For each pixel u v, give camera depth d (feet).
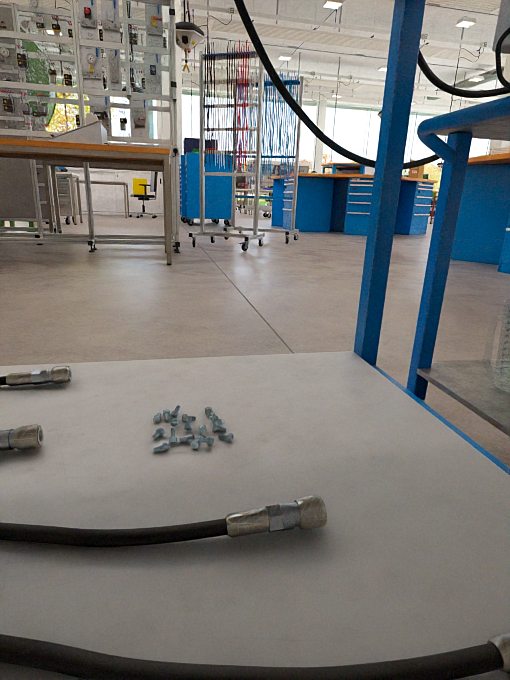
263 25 45.784
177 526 1.176
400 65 2.171
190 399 2.024
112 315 5.764
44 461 1.519
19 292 6.857
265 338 5.052
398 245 17.051
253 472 1.502
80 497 1.347
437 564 1.146
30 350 4.393
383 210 2.395
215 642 0.924
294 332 5.323
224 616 0.982
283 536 1.222
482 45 48.856
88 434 1.699
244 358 2.569
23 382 2.063
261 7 47.501
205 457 1.578
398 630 0.965
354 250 14.680
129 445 1.635
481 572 1.126
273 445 1.672
